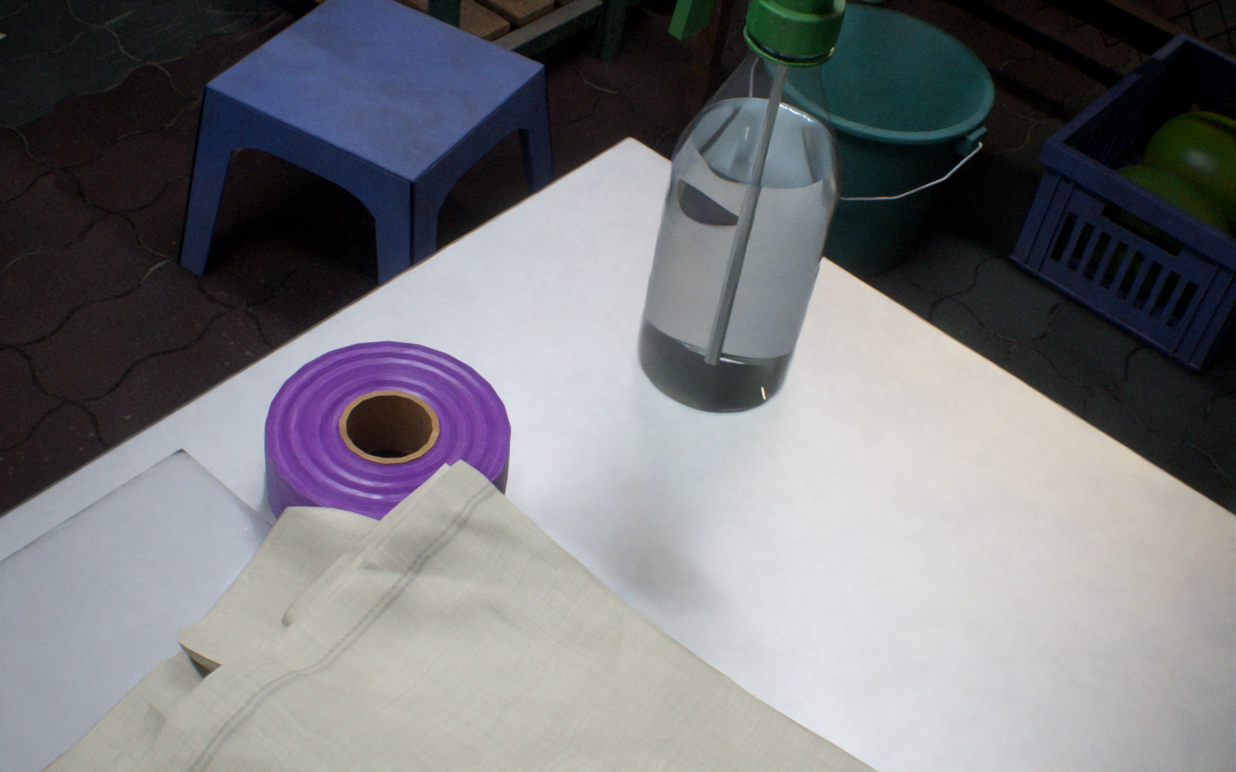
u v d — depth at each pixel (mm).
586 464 614
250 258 1857
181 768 463
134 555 554
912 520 616
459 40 1793
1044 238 1985
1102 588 604
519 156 2066
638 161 757
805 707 547
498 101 1719
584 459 615
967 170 2181
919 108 2007
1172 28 2191
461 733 489
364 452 562
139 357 1719
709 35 2089
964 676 565
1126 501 639
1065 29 2495
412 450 602
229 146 1700
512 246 700
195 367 1720
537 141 1830
